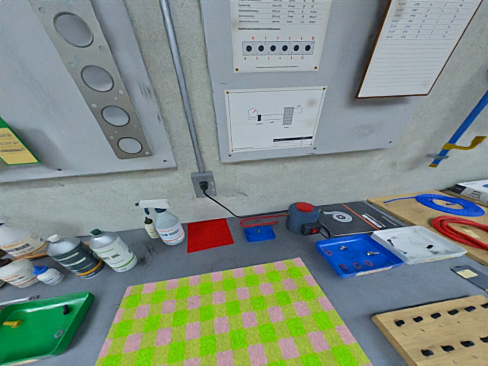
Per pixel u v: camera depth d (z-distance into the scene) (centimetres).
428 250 52.5
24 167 45.2
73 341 35.7
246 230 64.9
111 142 41.2
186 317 38.6
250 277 46.9
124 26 32.2
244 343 33.8
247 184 65.5
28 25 30.3
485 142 71.8
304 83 43.3
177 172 57.5
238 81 40.7
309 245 56.9
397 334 32.4
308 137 52.8
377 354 31.6
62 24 30.8
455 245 51.0
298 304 39.9
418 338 31.7
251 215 74.4
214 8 32.6
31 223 60.9
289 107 46.2
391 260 49.5
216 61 37.7
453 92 55.2
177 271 50.1
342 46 39.6
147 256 55.9
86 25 31.4
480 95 57.5
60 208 59.0
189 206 67.8
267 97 43.8
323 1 34.3
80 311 39.0
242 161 58.8
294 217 58.7
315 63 40.8
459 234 56.5
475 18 43.5
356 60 41.9
